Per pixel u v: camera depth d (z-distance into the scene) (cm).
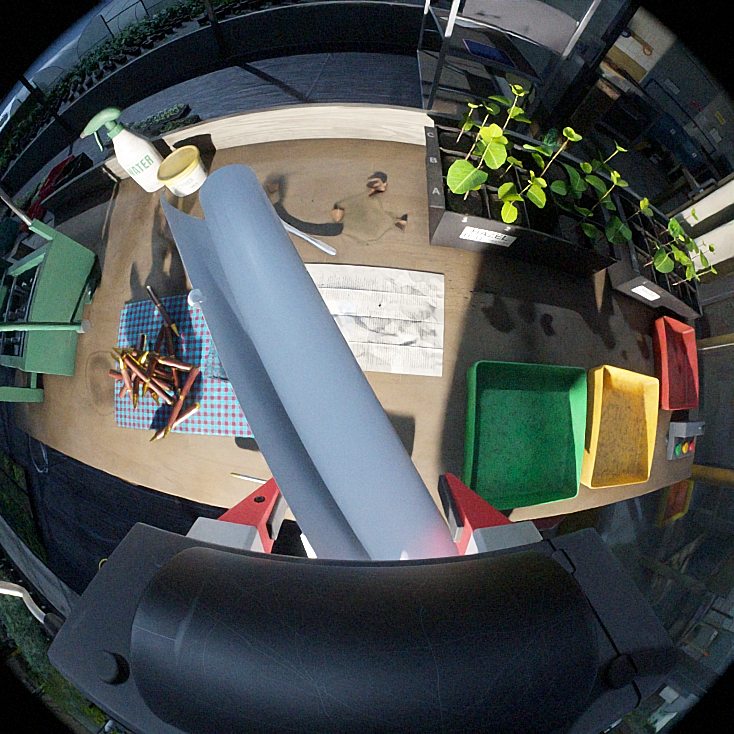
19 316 32.8
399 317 44.4
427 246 45.4
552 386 44.3
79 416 41.4
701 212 34.3
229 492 42.0
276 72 142.9
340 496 8.9
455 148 37.2
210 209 9.7
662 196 93.5
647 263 36.1
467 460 40.4
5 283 28.0
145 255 43.9
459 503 8.0
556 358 45.0
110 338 42.7
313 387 8.8
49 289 30.7
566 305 45.7
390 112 38.7
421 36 111.8
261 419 9.5
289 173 45.6
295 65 144.0
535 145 39.0
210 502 41.8
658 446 45.0
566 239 37.0
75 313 40.2
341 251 44.9
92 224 44.0
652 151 141.3
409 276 44.8
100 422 41.6
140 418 41.9
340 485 8.8
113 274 43.4
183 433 42.3
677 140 88.3
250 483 42.3
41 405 40.8
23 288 32.5
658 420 45.3
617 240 30.2
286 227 44.7
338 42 148.8
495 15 37.9
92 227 43.9
